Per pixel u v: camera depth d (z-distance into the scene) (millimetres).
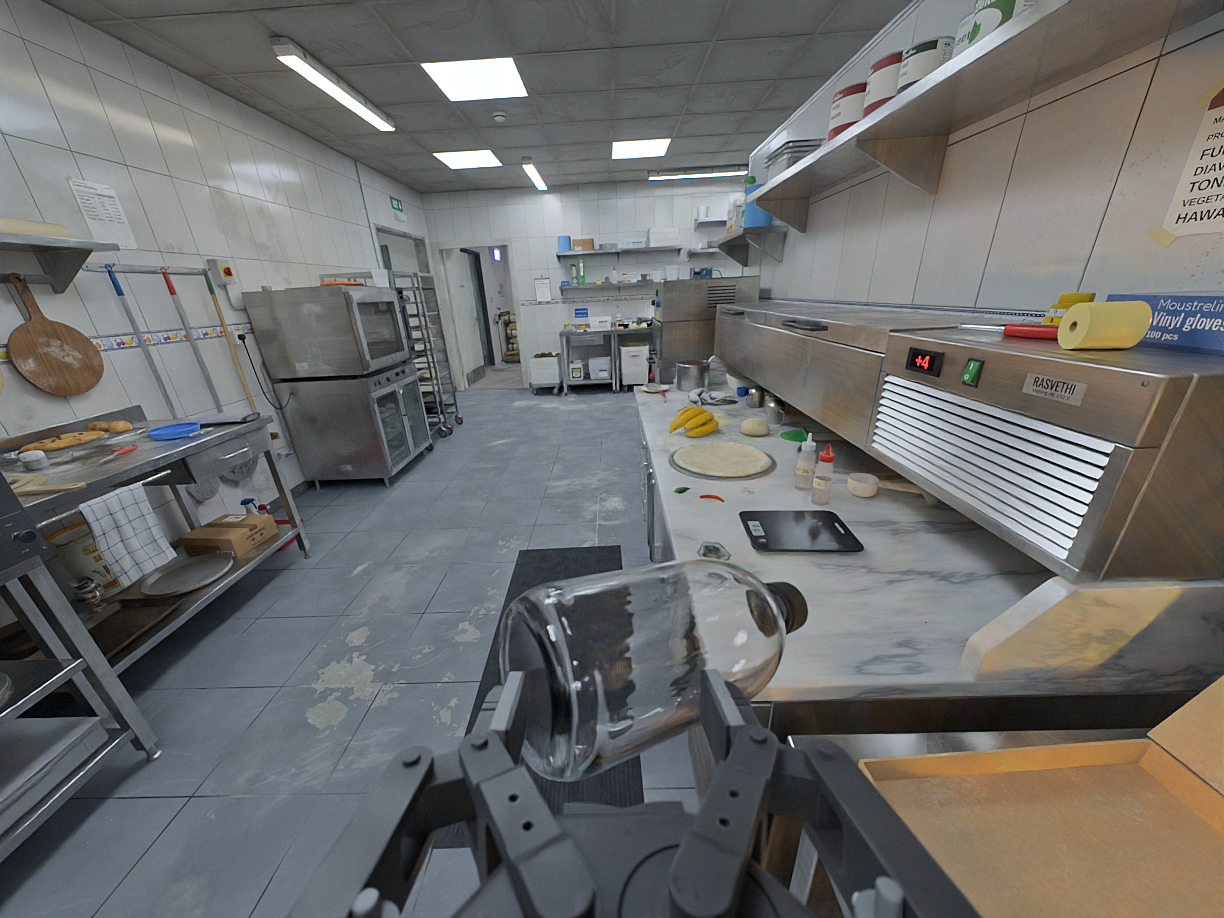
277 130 3391
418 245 6045
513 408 5792
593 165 5067
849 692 605
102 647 1662
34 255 1925
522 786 110
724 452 1424
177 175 2583
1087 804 450
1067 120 889
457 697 1652
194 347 2586
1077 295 752
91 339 2124
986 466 663
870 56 1531
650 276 6346
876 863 97
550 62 2747
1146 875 396
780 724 632
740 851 93
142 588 1971
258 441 2239
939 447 793
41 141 1964
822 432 1586
